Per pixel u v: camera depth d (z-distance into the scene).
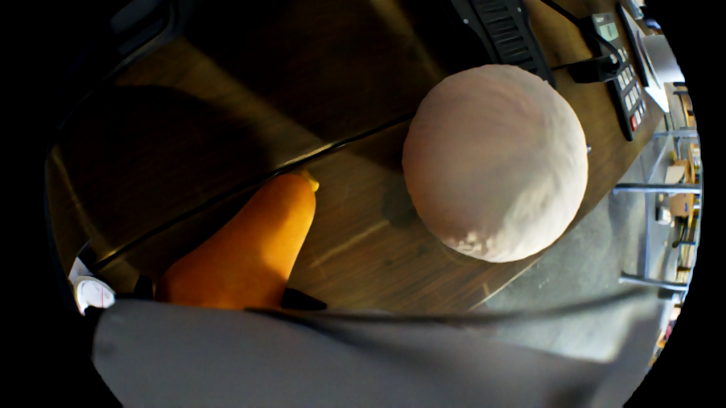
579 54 0.270
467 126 0.129
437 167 0.136
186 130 0.168
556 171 0.119
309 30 0.189
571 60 0.264
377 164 0.203
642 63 0.325
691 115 2.366
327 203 0.195
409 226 0.210
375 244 0.204
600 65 0.195
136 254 0.157
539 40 0.249
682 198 1.211
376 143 0.203
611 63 0.183
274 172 0.187
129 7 0.086
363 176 0.201
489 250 0.140
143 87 0.156
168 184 0.165
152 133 0.161
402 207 0.208
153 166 0.162
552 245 0.251
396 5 0.206
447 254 0.219
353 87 0.198
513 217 0.126
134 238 0.157
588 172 0.268
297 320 0.075
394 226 0.207
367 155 0.201
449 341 0.063
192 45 0.166
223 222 0.176
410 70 0.209
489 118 0.125
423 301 0.214
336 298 0.197
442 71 0.216
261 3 0.178
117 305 0.053
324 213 0.194
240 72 0.177
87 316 0.054
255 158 0.182
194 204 0.171
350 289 0.199
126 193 0.155
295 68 0.187
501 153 0.122
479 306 0.601
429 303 0.216
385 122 0.205
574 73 0.243
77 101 0.091
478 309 0.602
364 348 0.054
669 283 0.999
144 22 0.111
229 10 0.159
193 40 0.166
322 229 0.194
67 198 0.133
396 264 0.208
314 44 0.190
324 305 0.136
